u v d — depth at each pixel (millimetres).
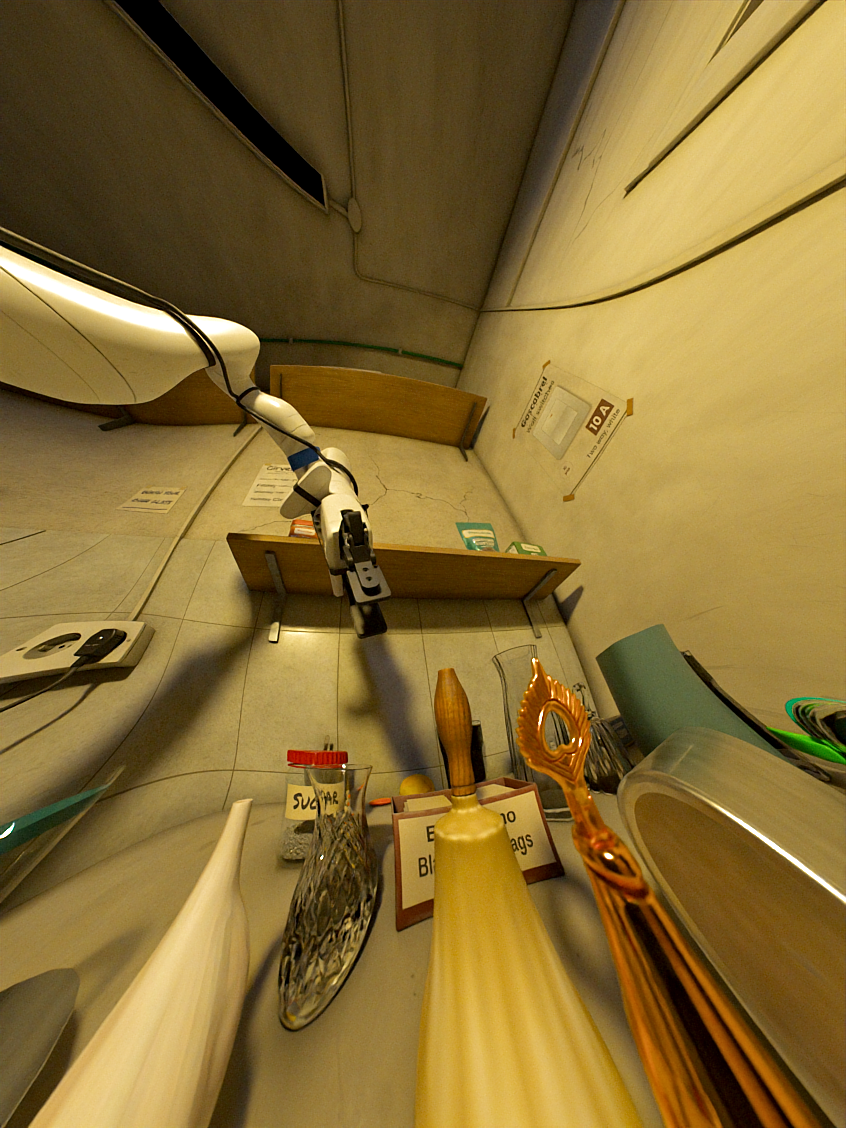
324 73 839
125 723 322
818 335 308
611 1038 91
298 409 1164
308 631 544
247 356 331
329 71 838
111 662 339
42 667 324
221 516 710
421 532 865
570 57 827
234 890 92
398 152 905
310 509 327
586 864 64
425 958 106
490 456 1278
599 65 702
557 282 704
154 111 875
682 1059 51
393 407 1232
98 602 426
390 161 912
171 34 807
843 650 273
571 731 90
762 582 306
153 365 233
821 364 301
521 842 137
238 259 1030
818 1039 79
